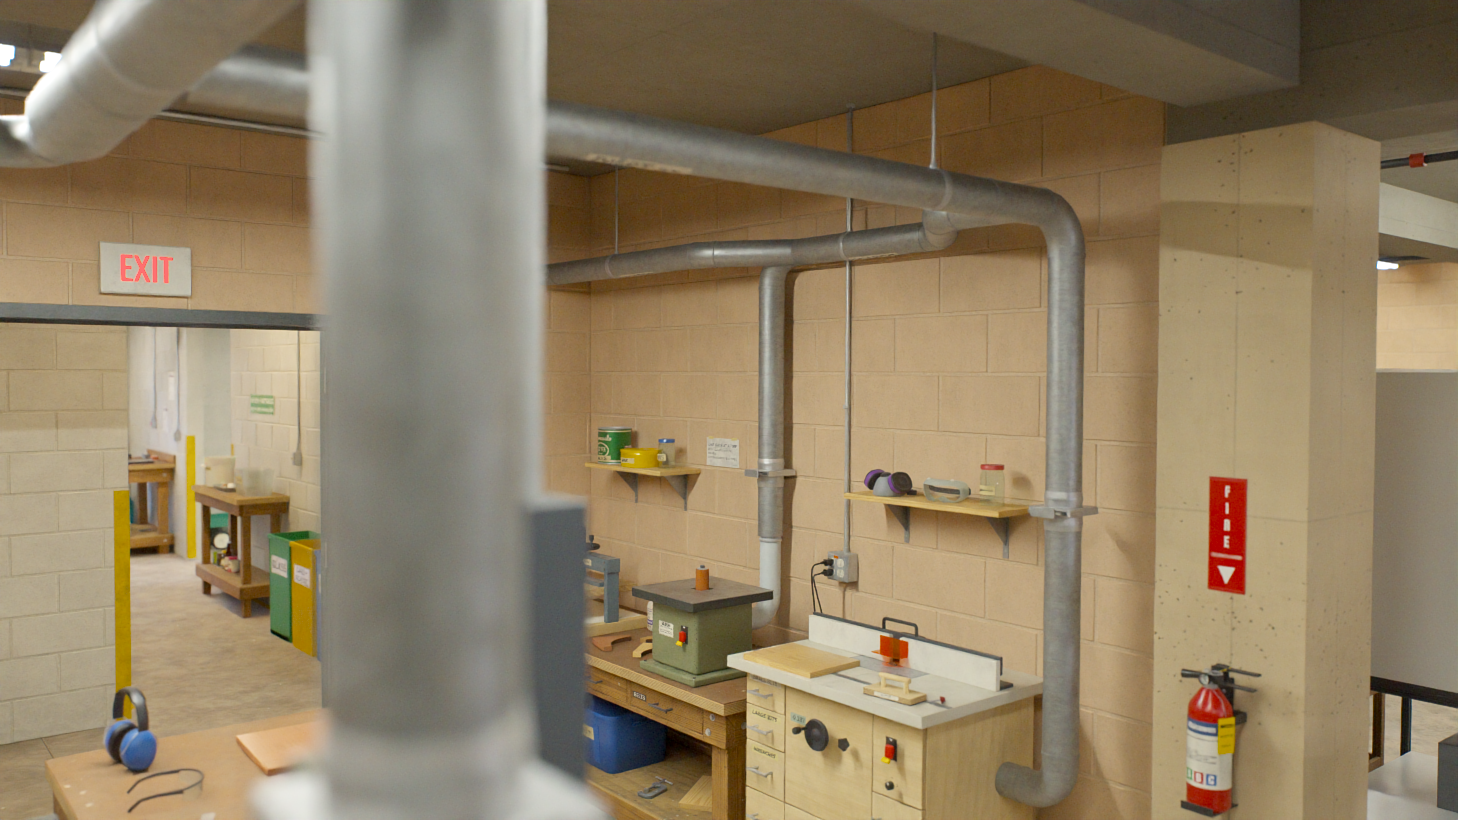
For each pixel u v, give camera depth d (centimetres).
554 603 97.3
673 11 297.7
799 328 432.9
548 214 534.7
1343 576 287.1
